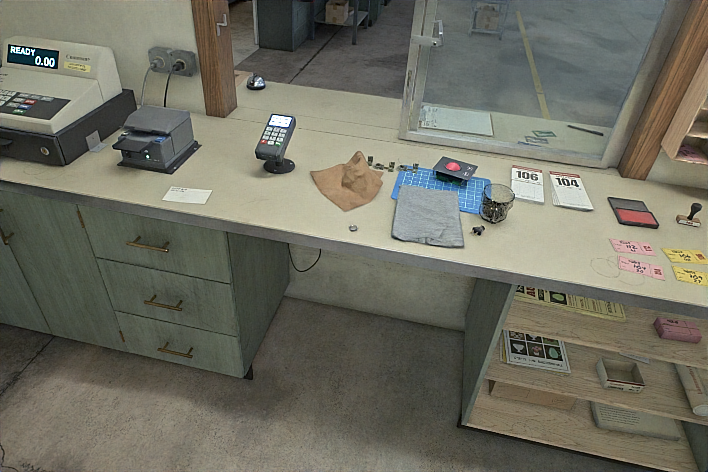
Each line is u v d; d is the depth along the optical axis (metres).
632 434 1.763
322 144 1.733
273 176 1.538
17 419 1.807
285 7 5.257
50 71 1.632
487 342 1.553
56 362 2.018
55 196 1.433
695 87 1.402
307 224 1.343
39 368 1.990
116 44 1.792
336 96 2.103
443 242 1.300
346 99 2.082
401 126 1.763
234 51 5.433
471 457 1.785
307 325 2.255
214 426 1.829
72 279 1.746
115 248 1.593
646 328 1.491
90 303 1.809
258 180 1.514
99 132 1.637
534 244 1.325
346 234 1.315
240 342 1.779
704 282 1.233
